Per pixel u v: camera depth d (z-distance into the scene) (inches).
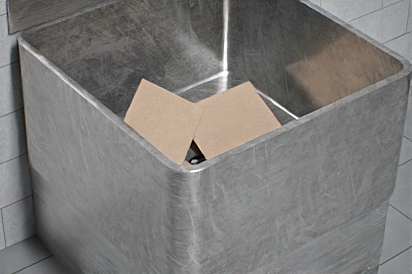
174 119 79.32
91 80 80.38
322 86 80.45
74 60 78.42
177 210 64.25
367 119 70.80
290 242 71.91
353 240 77.98
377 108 70.94
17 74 76.61
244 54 86.98
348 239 77.48
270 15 82.48
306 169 69.13
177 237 65.43
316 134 68.04
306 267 75.73
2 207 81.68
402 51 104.83
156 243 67.35
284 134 65.99
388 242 85.53
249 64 86.91
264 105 83.33
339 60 77.84
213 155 79.55
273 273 73.49
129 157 66.22
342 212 74.17
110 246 74.40
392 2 100.15
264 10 82.85
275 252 71.36
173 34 83.45
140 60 82.56
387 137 73.32
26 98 75.64
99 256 76.48
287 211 70.00
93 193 72.15
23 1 73.56
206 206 64.55
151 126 78.47
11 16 73.52
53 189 78.88
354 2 96.61
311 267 76.14
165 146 78.11
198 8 83.80
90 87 80.65
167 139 78.42
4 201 81.52
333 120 68.48
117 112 83.63
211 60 87.48
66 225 79.28
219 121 81.34
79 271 80.39
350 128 70.06
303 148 67.87
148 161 64.46
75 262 80.40
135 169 66.14
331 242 76.24
